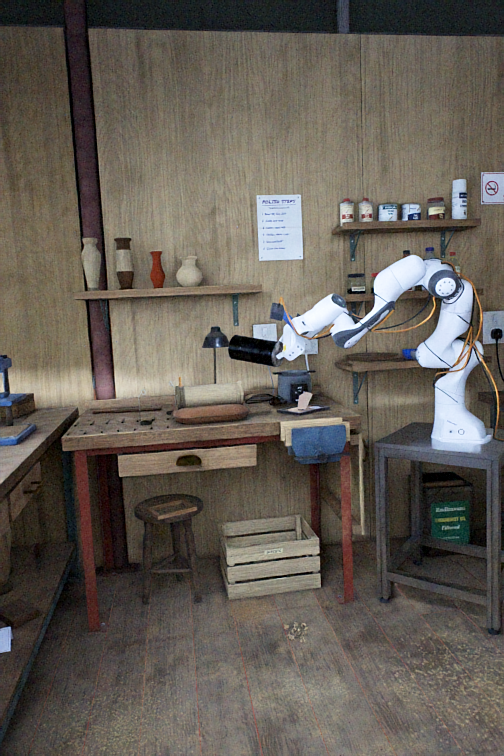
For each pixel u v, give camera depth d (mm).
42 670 1949
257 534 2797
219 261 2624
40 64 2426
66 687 1853
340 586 2428
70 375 2586
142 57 2480
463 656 1919
